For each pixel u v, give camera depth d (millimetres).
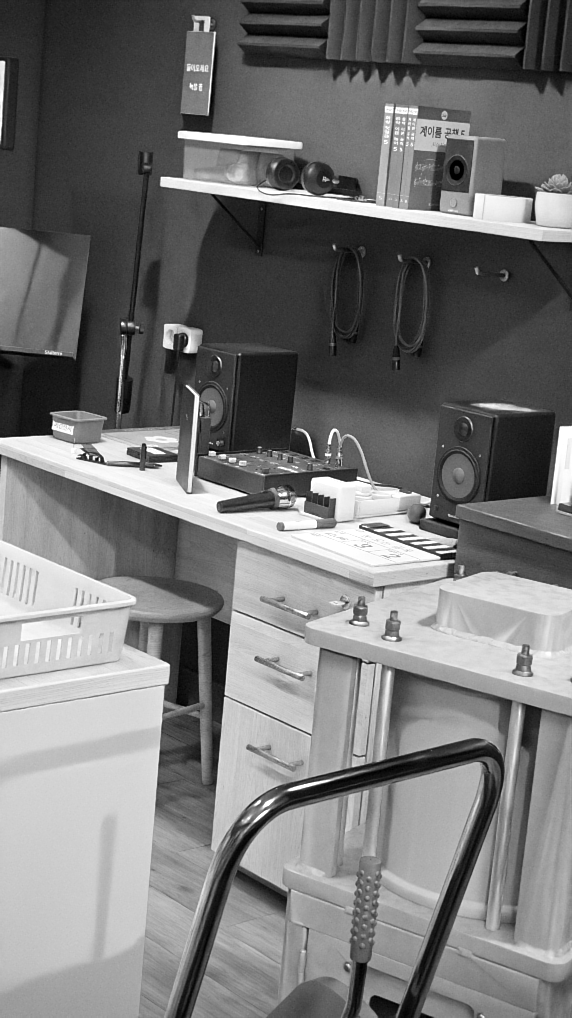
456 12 3884
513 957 2398
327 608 3434
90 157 4961
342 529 3630
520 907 2404
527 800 2449
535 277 3810
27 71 5080
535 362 3827
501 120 3850
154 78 4726
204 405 4199
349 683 2511
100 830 2094
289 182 4159
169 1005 1476
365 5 4074
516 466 3607
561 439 3426
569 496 3468
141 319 4841
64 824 2057
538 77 3766
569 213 3571
